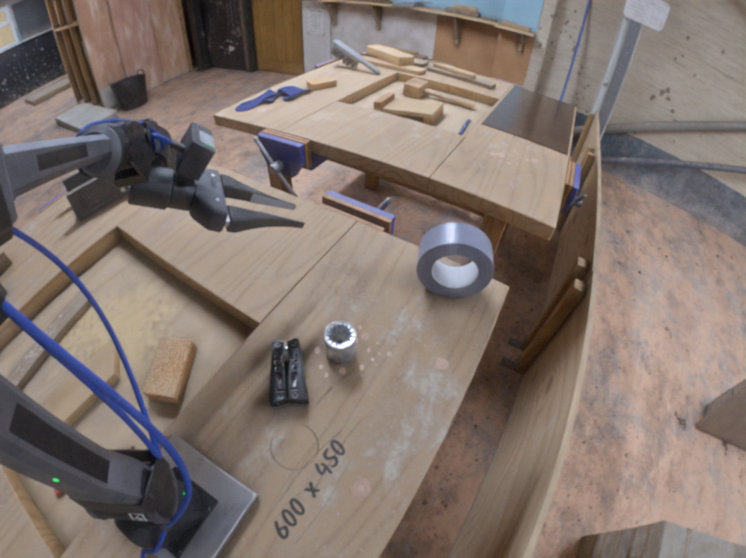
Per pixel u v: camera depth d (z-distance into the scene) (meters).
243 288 0.612
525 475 0.760
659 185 2.481
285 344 0.541
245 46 3.793
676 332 1.569
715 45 1.508
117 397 0.164
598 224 1.194
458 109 1.326
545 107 1.336
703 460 1.075
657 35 1.755
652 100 2.097
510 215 0.818
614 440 1.197
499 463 1.045
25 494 0.339
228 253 0.668
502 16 2.212
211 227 0.426
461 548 0.866
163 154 0.402
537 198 0.845
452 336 0.563
